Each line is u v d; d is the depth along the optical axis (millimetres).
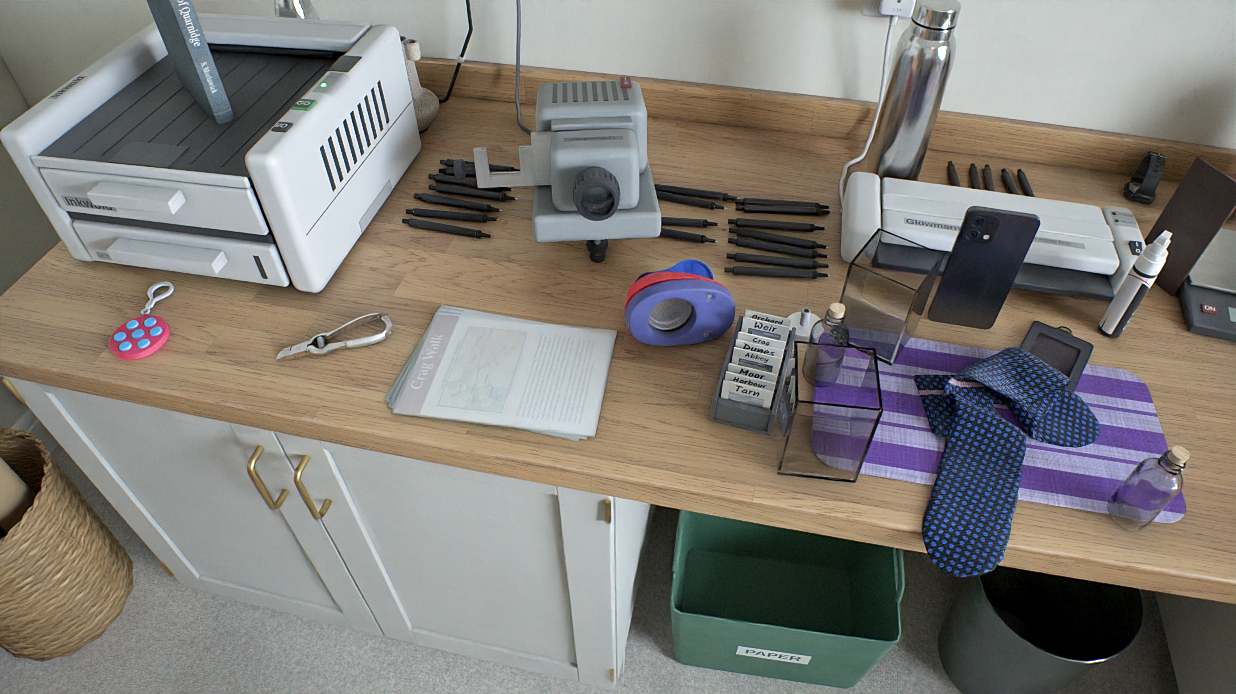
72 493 1309
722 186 1090
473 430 788
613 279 951
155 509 1161
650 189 970
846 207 974
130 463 1063
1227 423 788
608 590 992
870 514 717
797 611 1436
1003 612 1425
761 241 985
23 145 843
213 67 853
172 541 1241
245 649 1386
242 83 968
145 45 996
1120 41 1003
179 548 1256
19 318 908
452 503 932
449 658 1379
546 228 920
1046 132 1097
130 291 941
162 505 1143
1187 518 708
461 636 1244
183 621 1422
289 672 1358
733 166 1126
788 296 928
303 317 906
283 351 860
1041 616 1371
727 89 1167
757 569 1497
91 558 1336
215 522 1141
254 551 1186
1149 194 1038
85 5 1317
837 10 1063
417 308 916
